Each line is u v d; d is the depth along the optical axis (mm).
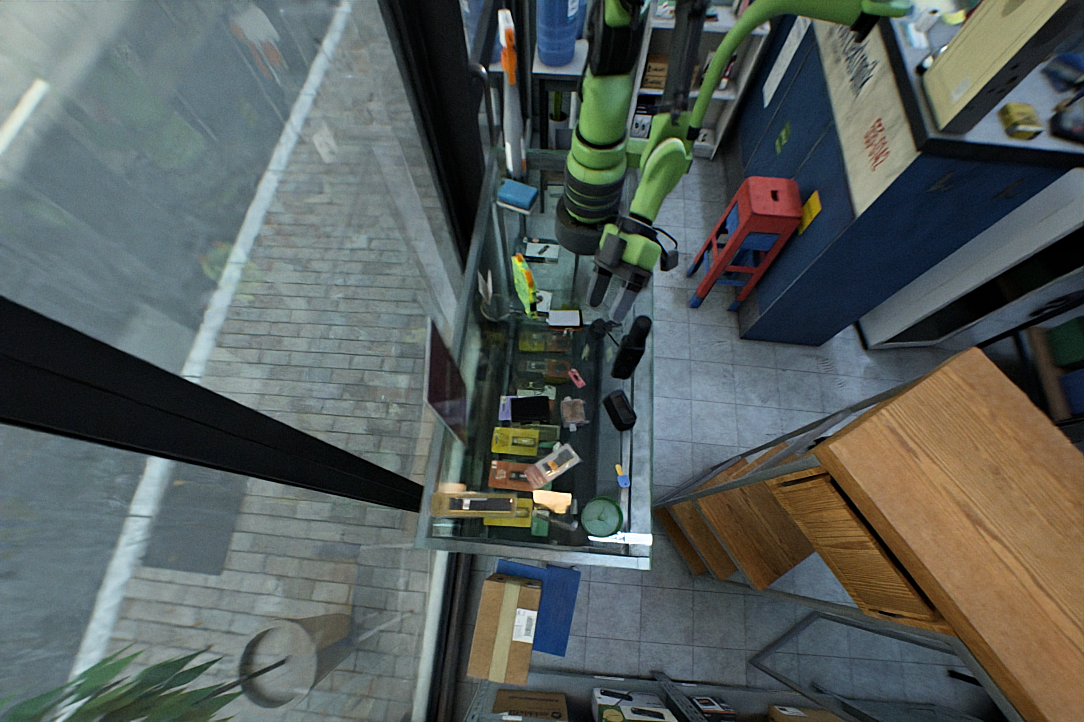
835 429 1556
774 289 1417
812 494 586
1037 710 423
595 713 1098
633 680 1220
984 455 503
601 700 1104
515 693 1173
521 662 763
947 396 528
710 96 435
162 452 269
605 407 555
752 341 1672
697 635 1351
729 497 1005
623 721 979
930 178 880
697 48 263
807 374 1626
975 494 489
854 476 497
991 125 798
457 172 831
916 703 1278
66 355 204
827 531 599
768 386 1612
